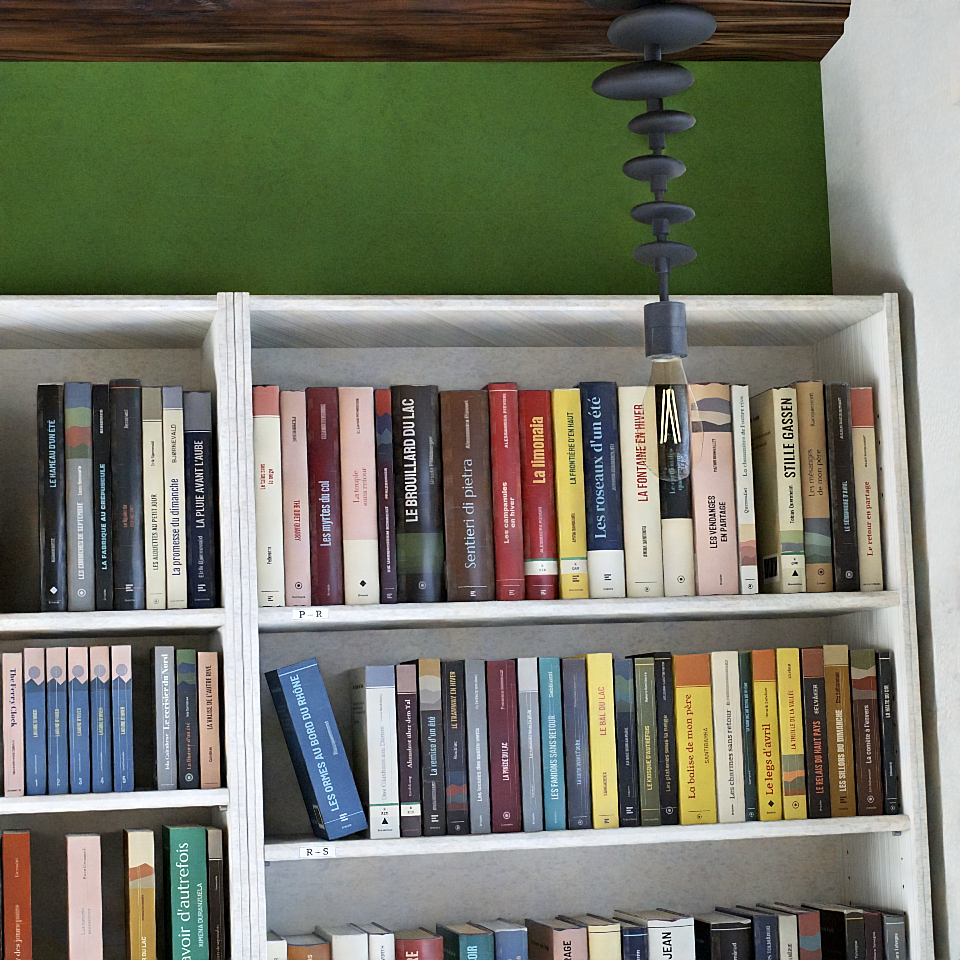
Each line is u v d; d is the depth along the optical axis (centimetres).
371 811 263.5
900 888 276.6
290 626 271.8
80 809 254.9
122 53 290.3
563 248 301.1
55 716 258.2
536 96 302.7
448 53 298.4
